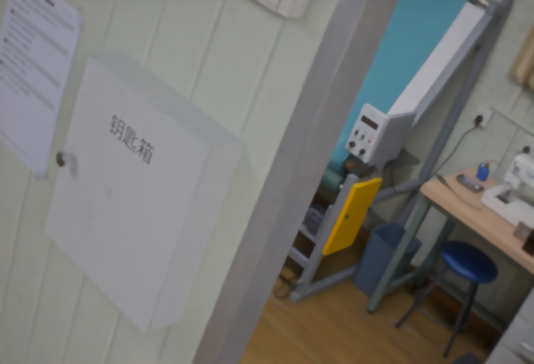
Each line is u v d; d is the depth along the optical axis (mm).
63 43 1189
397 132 3390
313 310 3726
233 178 1007
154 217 1018
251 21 944
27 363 1436
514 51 3665
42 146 1271
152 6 1049
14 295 1418
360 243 4415
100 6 1120
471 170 3838
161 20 1043
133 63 1077
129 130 1021
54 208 1164
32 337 1404
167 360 1158
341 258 4210
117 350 1235
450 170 4017
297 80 915
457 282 4098
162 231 1013
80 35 1160
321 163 972
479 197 3587
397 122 3331
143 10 1062
